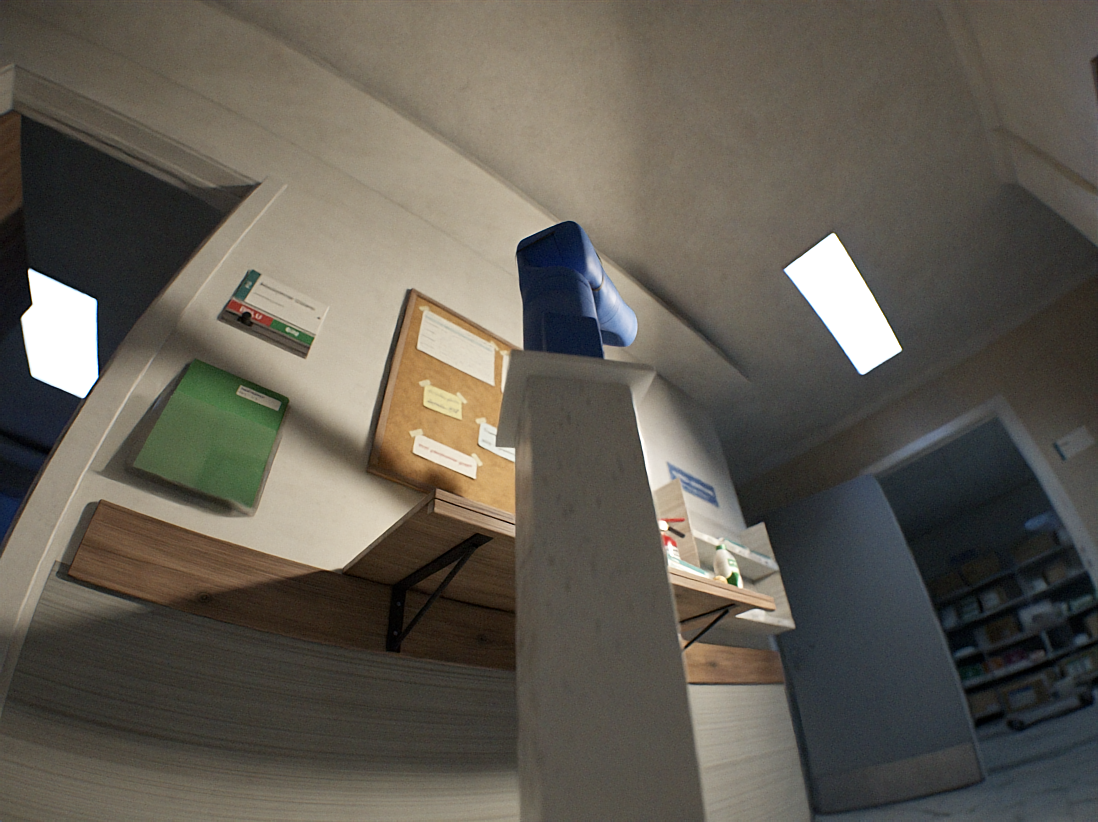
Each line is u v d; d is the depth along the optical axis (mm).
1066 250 1922
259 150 1391
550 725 249
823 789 2166
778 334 2571
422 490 1163
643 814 223
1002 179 1651
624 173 1828
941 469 4167
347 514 1004
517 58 1450
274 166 1404
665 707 264
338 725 760
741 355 2707
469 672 995
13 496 3320
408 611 965
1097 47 630
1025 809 1040
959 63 1287
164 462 756
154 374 841
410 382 1327
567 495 350
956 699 1948
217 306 1021
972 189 1740
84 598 582
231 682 681
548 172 1822
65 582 571
